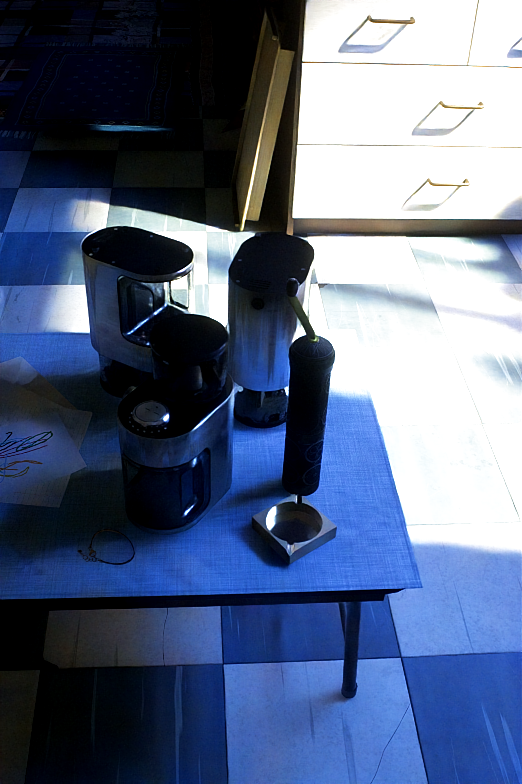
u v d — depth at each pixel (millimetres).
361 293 2366
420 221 2620
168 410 1128
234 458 1349
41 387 1468
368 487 1310
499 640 1499
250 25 3479
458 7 2183
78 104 3367
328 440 1390
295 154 2424
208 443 1168
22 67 3702
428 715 1382
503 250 2586
